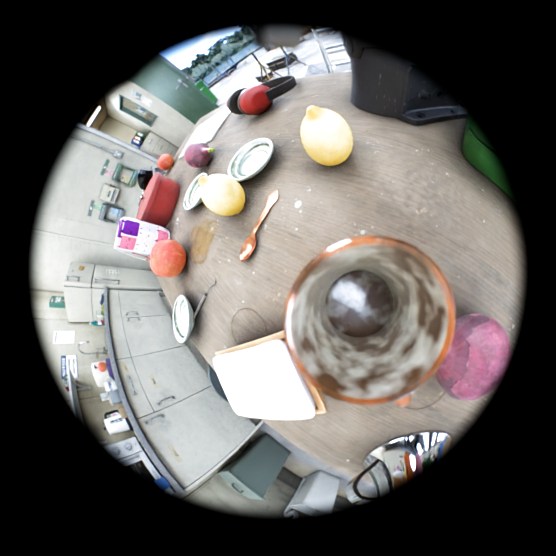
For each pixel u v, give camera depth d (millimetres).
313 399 111
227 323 217
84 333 837
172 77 541
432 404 75
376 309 122
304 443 134
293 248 177
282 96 228
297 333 75
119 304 1111
